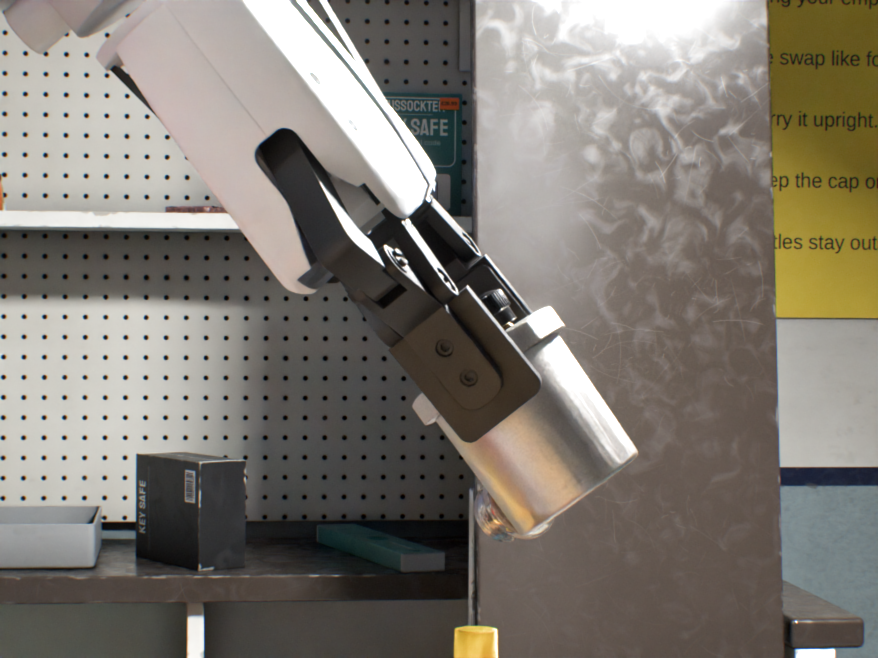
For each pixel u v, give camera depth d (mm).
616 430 680
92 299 2605
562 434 668
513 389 657
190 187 2618
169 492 2368
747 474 2028
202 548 2316
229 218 2456
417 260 647
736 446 2029
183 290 2619
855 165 2742
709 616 2008
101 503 2611
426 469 2662
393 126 690
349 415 2648
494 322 654
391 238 651
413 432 2659
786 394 2740
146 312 2614
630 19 2061
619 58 2055
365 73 684
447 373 651
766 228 2056
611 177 2041
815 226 2737
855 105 2741
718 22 2072
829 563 2751
